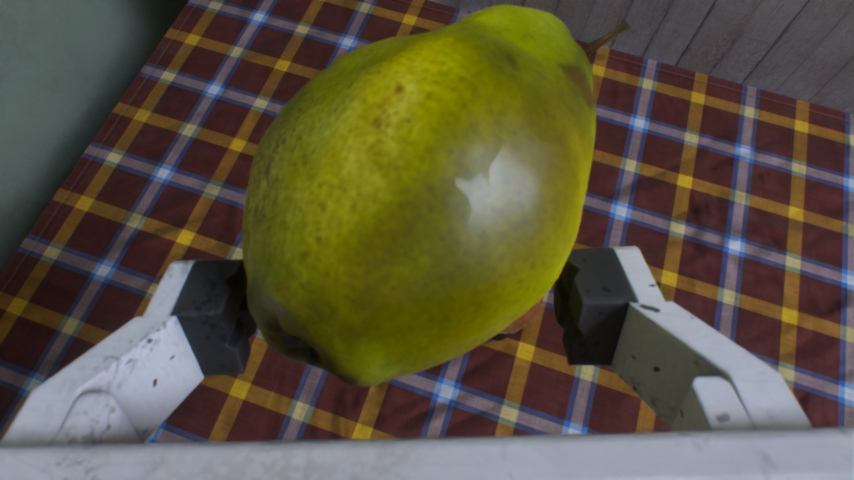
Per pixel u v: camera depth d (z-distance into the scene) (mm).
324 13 565
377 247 80
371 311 81
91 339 426
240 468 67
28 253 454
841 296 449
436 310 83
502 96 84
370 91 85
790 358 428
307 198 84
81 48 693
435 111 81
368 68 91
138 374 96
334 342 84
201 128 506
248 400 409
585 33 545
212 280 107
